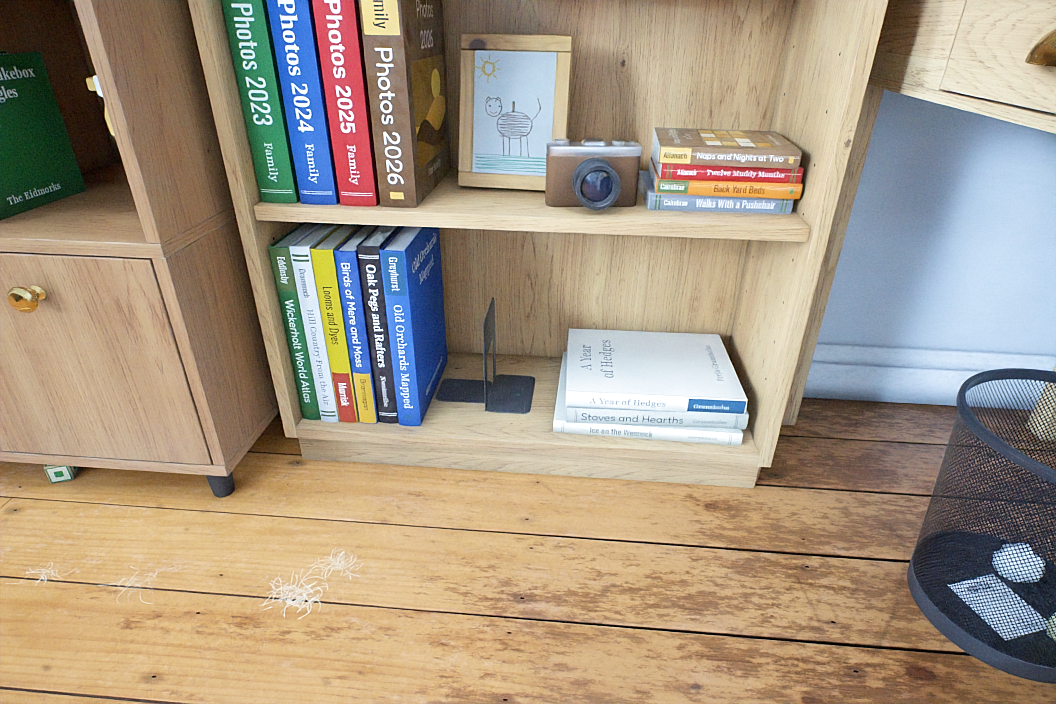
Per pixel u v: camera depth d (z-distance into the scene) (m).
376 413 1.008
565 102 0.879
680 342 1.113
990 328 1.163
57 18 0.973
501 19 0.946
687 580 0.844
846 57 0.710
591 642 0.758
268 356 0.940
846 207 0.966
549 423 1.024
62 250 0.746
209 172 0.821
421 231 0.953
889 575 0.857
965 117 0.995
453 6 0.942
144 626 0.768
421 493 0.988
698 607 0.806
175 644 0.747
